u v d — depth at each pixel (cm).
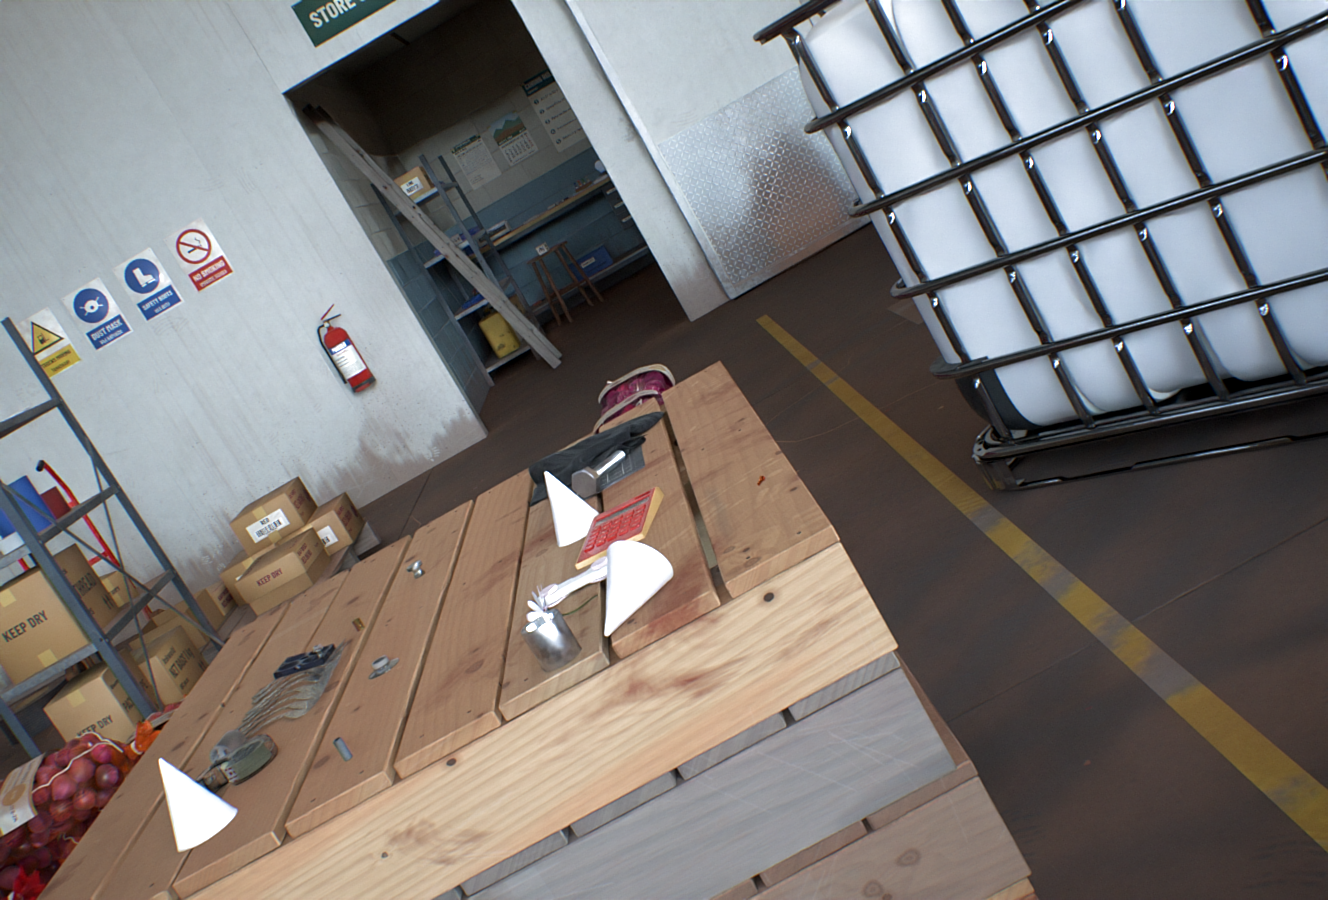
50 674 505.7
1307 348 276.3
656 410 247.6
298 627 238.3
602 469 215.1
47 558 497.3
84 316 866.7
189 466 886.9
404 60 1340.9
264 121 848.8
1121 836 200.5
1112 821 204.6
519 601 179.1
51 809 377.5
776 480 168.2
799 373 584.8
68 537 892.7
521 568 194.4
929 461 394.6
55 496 560.0
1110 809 207.5
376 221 1034.2
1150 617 252.3
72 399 876.3
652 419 235.5
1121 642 249.5
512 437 832.6
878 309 619.0
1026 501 331.5
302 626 237.3
